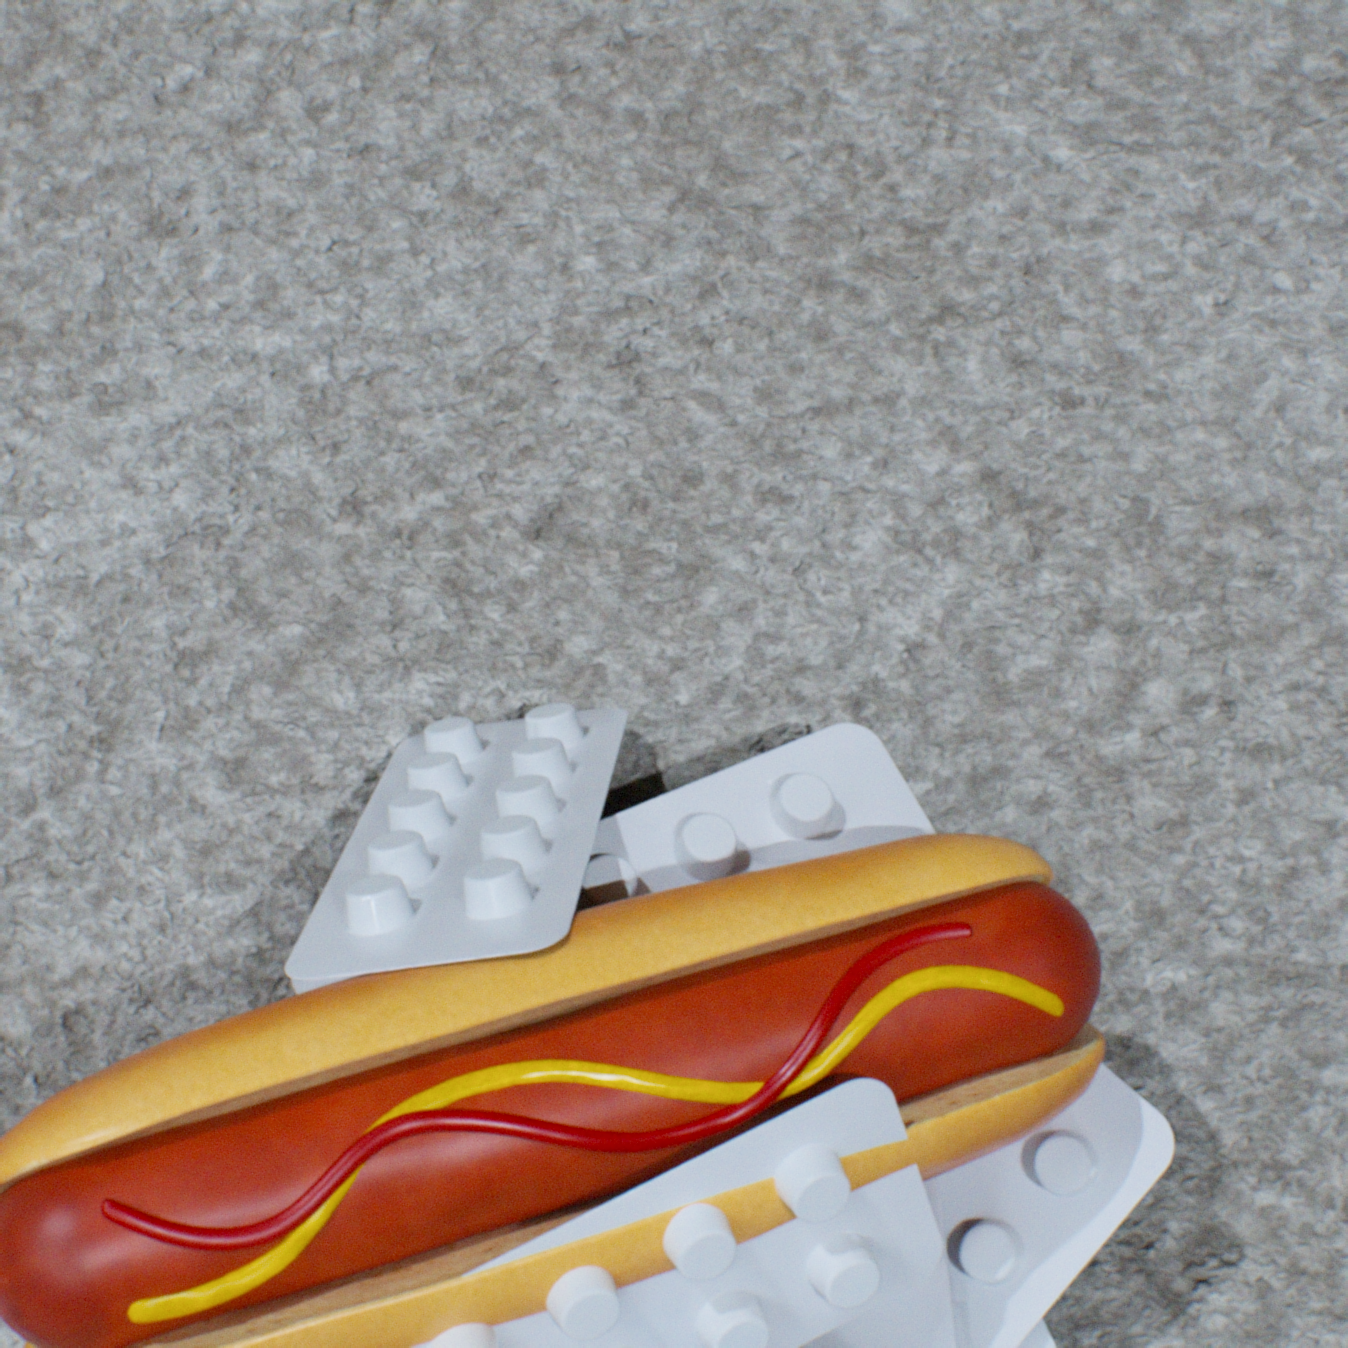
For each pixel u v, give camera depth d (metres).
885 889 0.348
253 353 0.457
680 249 0.465
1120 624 0.436
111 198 0.469
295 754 0.428
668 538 0.443
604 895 0.376
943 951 0.347
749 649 0.435
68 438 0.451
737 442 0.450
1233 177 0.470
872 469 0.447
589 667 0.434
